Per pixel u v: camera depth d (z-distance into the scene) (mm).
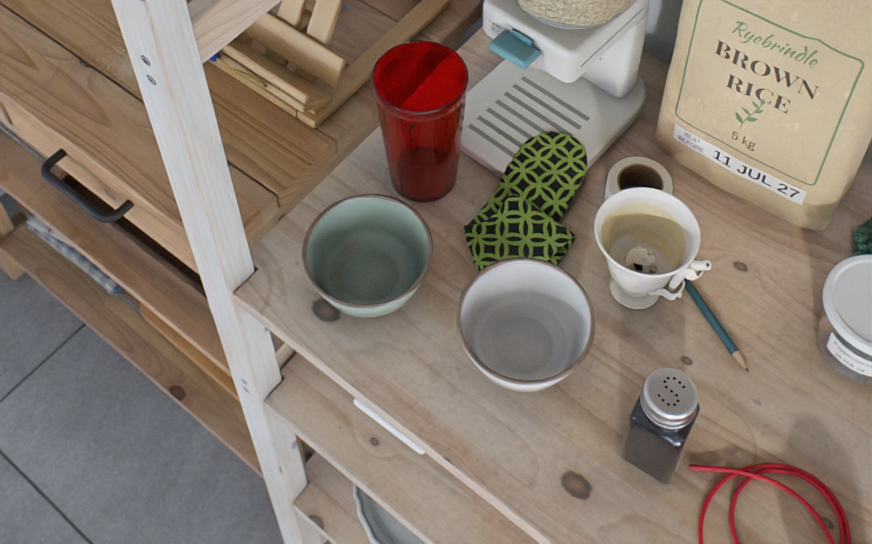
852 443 885
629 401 912
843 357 905
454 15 1323
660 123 1072
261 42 1220
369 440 1117
